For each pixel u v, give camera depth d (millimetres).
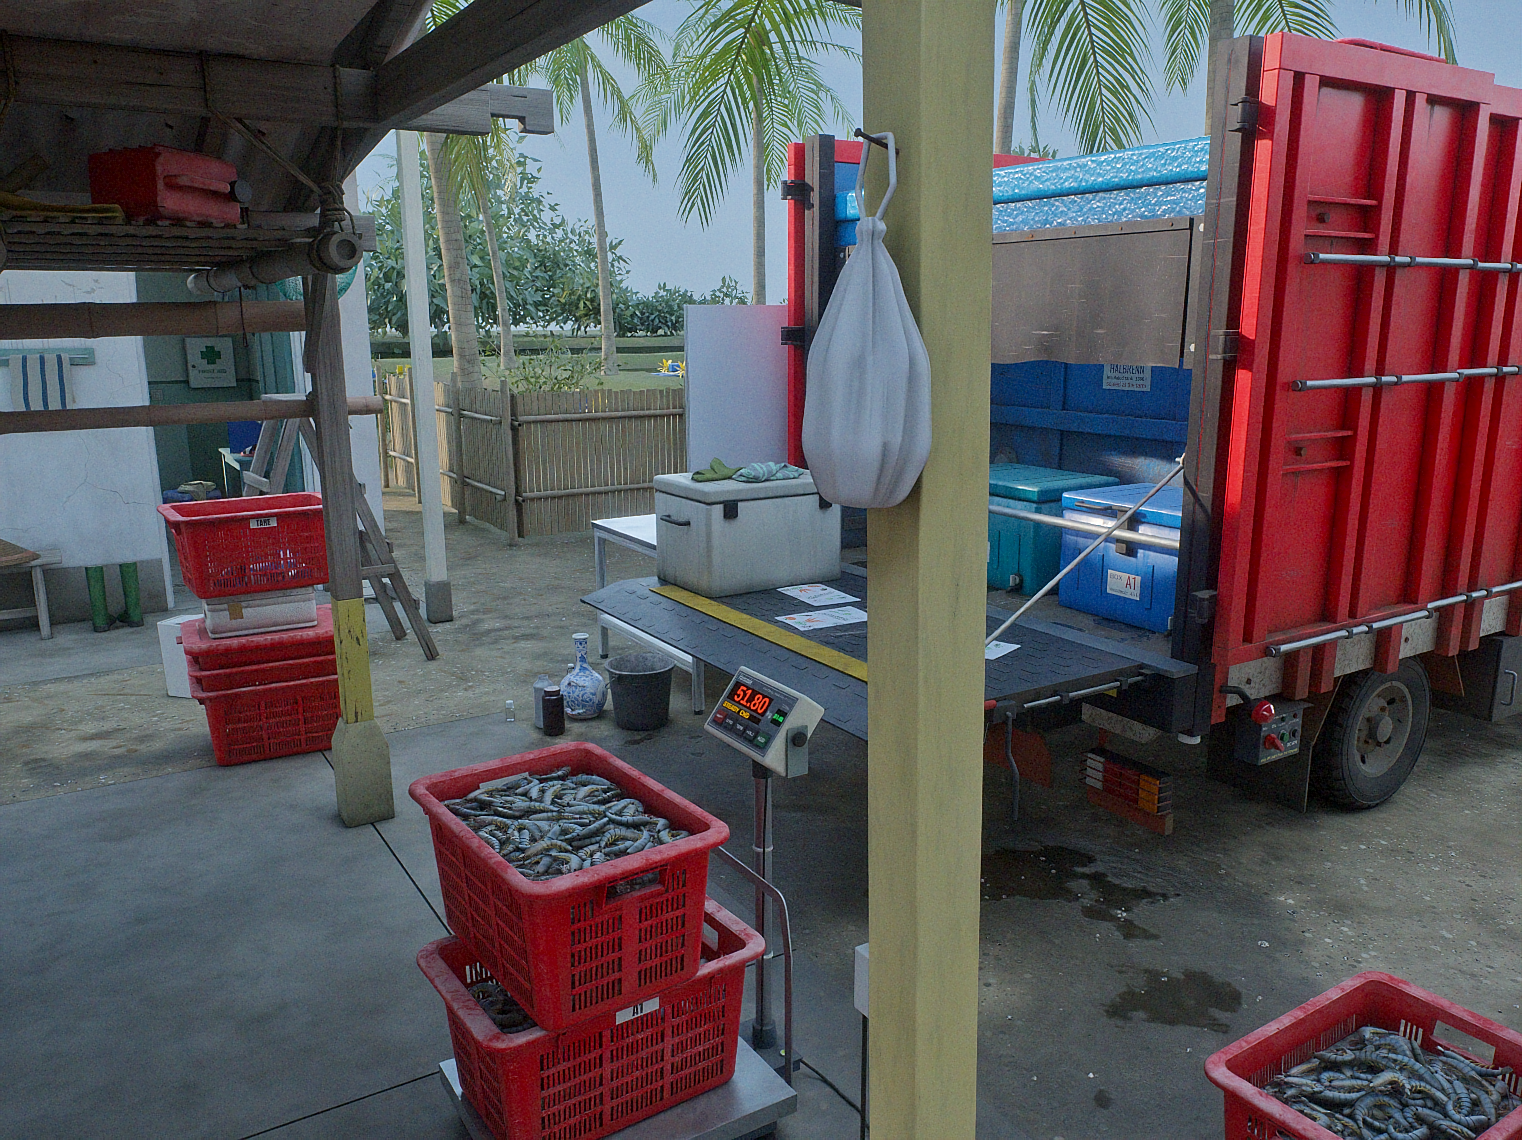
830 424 1134
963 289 1170
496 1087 2189
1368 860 3711
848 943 3236
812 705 2400
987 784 4326
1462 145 3355
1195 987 3017
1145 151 3294
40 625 6318
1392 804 4133
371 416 7375
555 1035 2113
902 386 1101
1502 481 4061
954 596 1243
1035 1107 2563
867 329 1116
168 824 4018
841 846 3827
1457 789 4260
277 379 7510
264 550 4425
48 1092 2629
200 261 3796
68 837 3921
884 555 1258
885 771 1319
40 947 3236
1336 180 3093
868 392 1112
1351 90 3056
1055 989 3011
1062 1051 2757
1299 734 3540
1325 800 4170
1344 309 3218
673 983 2219
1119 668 3243
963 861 1329
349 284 4009
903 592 1240
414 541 9069
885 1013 1394
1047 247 3646
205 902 3480
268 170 3480
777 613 3854
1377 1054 2273
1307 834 3899
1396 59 3058
